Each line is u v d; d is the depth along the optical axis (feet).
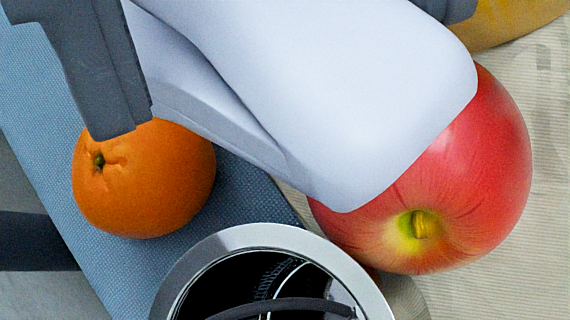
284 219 0.971
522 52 0.870
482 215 0.690
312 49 0.375
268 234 0.719
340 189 0.377
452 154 0.661
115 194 0.891
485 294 0.853
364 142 0.364
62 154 1.130
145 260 1.047
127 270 1.057
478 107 0.677
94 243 1.086
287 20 0.376
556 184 0.836
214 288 0.808
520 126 0.708
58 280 2.869
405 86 0.375
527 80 0.864
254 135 0.410
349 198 0.383
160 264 1.036
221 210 1.009
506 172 0.680
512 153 0.684
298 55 0.373
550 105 0.849
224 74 0.398
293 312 0.945
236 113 0.419
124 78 0.373
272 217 0.978
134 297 1.047
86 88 0.368
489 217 0.694
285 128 0.379
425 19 0.398
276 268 0.915
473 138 0.664
